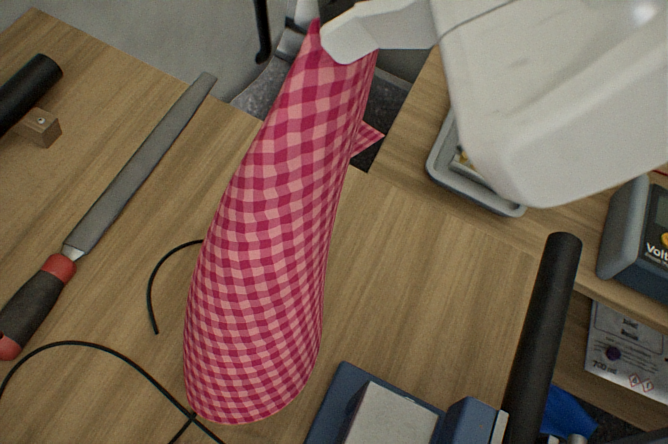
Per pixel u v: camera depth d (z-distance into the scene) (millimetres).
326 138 280
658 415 1344
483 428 421
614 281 862
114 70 658
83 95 634
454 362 575
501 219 873
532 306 496
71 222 562
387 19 203
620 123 139
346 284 591
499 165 148
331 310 575
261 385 422
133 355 515
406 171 879
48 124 578
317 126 271
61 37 665
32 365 494
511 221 875
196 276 381
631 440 1101
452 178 886
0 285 520
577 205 917
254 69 1707
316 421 508
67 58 653
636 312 846
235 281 345
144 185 597
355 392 526
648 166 156
